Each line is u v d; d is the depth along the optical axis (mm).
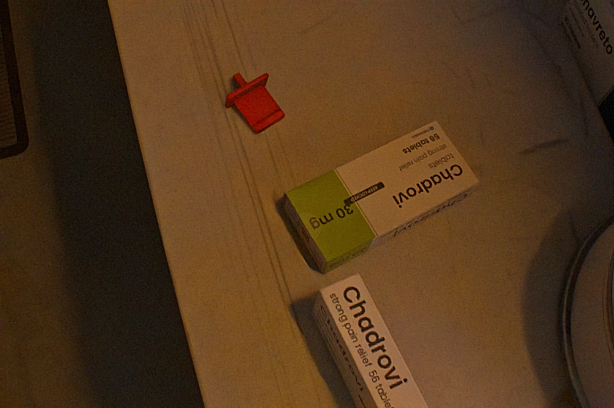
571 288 361
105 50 1488
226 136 393
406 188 362
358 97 411
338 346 318
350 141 398
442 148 375
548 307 364
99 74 1461
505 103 418
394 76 420
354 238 349
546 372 348
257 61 417
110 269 1280
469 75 425
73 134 1395
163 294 1268
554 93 424
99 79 1455
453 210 384
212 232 368
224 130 395
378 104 410
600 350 318
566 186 396
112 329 1233
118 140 1396
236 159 388
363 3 443
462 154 400
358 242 348
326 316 318
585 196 394
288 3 438
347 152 395
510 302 363
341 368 332
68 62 1469
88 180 1354
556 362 351
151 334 1235
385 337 304
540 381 346
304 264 364
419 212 357
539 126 413
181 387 1199
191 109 399
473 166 397
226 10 432
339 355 324
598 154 408
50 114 1411
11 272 1262
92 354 1211
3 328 1216
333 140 397
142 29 421
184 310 349
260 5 436
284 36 426
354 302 310
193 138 391
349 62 422
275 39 425
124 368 1205
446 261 371
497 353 351
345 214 354
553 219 386
